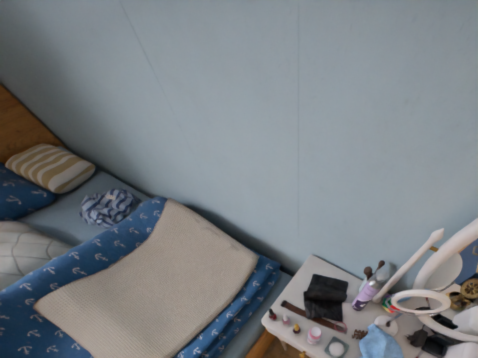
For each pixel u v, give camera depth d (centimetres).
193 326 83.8
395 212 51.4
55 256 94.4
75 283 85.1
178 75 54.1
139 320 84.5
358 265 75.8
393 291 77.8
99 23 56.2
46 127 129.8
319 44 35.8
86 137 111.4
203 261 95.0
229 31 41.4
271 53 40.1
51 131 130.8
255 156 60.3
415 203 47.3
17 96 117.2
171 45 49.6
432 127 36.2
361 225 60.0
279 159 56.7
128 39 54.8
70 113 100.4
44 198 109.0
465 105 32.8
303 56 38.0
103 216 106.6
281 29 37.1
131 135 86.9
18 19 72.0
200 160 75.3
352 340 69.8
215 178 79.0
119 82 67.6
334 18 33.1
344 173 50.1
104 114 85.8
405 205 48.8
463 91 31.9
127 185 124.2
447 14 28.3
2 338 75.6
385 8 30.2
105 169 133.7
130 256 94.8
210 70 48.7
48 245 94.6
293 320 71.4
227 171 72.1
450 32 29.1
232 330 85.0
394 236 57.3
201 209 106.7
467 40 28.9
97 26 57.2
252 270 89.5
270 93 45.2
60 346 80.8
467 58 29.8
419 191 44.9
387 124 38.8
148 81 60.9
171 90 58.7
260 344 103.0
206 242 94.4
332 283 78.1
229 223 102.7
